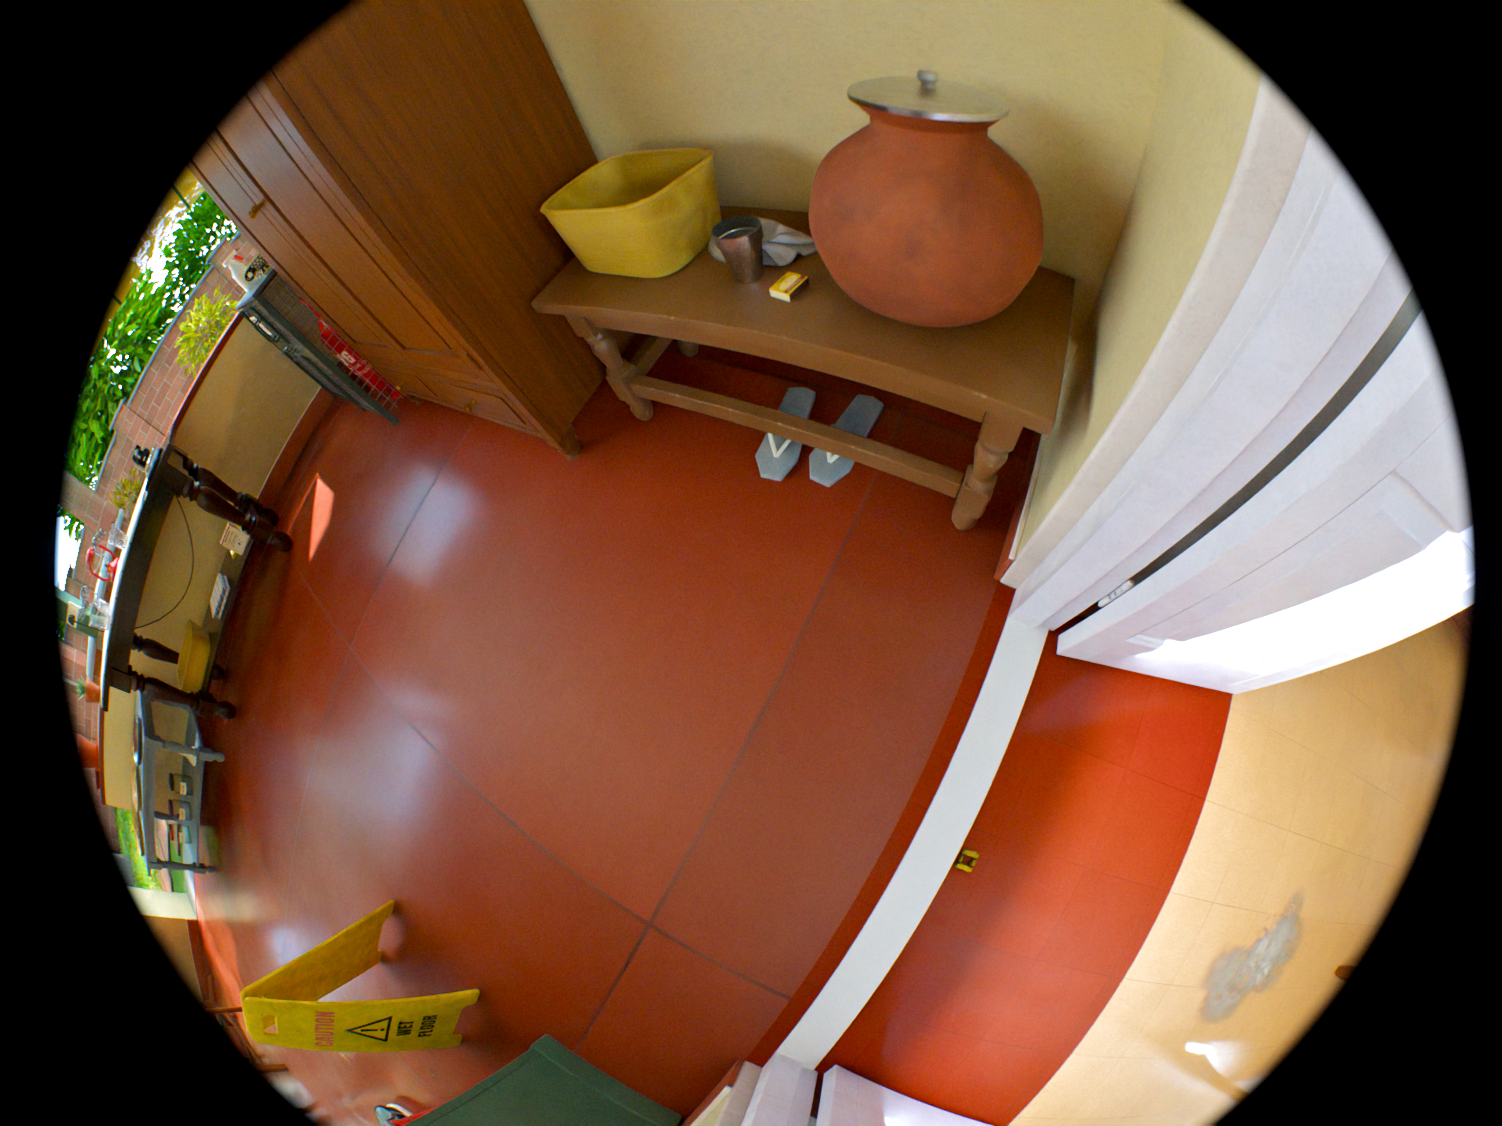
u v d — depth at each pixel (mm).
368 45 187
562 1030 691
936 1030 603
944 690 837
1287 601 341
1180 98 168
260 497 1466
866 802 795
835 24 356
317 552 1319
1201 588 407
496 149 537
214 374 991
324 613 1206
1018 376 527
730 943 739
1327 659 388
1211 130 133
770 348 696
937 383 548
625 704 931
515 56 416
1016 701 798
